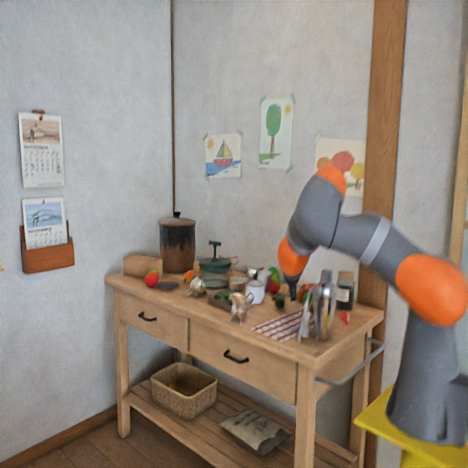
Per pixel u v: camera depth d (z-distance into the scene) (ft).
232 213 8.348
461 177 5.382
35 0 6.790
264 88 7.491
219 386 8.531
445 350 4.041
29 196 7.052
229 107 8.101
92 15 7.561
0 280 6.842
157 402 7.864
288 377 5.226
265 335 5.410
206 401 7.680
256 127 7.708
